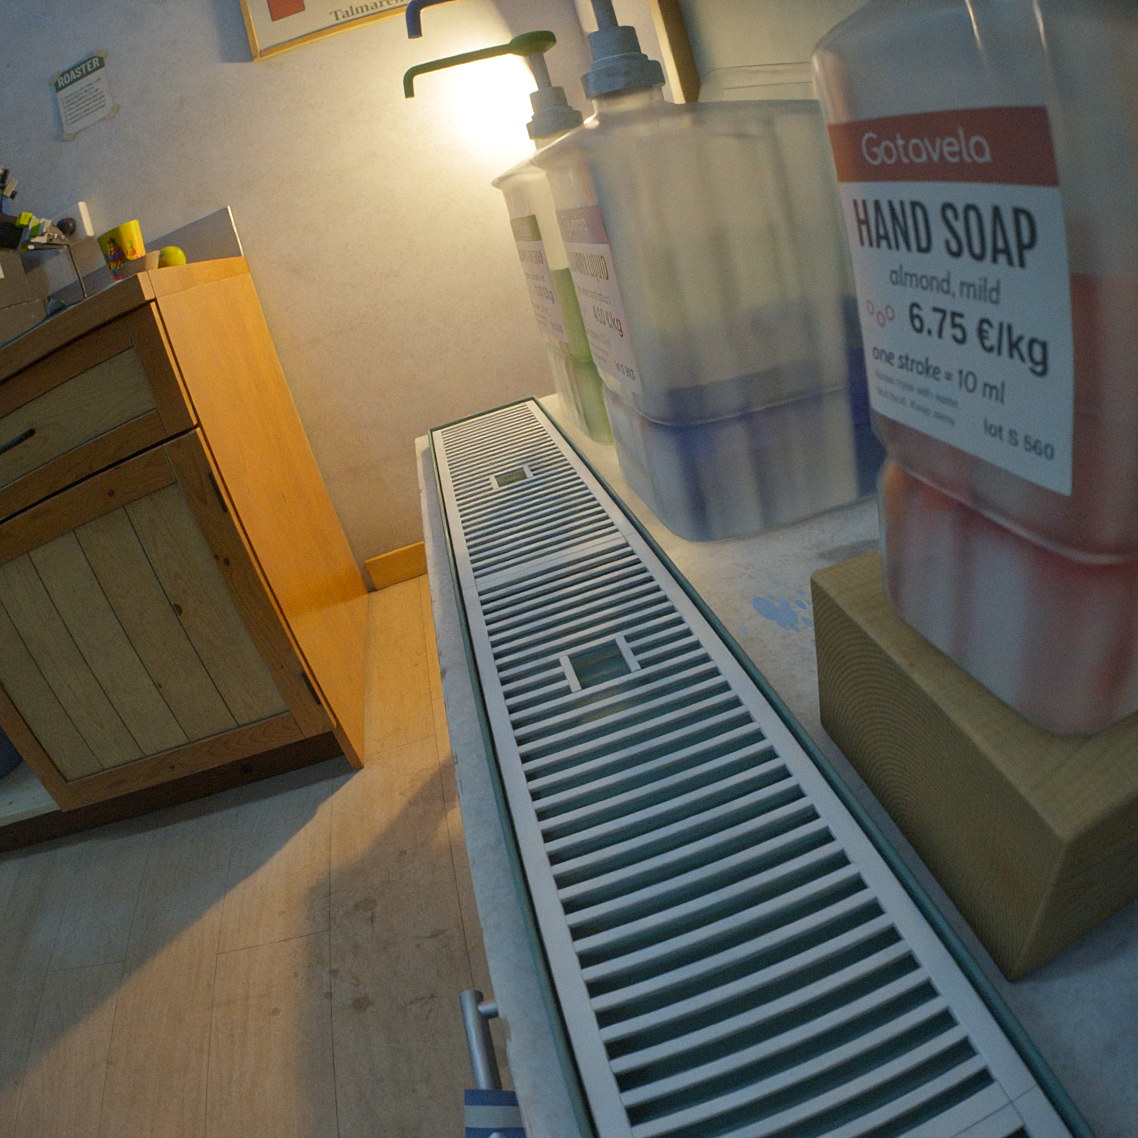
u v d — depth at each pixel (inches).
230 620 39.53
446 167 53.91
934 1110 7.69
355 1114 25.38
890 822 12.78
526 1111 9.52
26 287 44.40
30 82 39.05
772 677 17.34
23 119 40.54
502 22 48.76
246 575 38.41
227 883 39.44
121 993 32.31
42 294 48.64
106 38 39.77
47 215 45.64
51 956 35.03
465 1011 13.64
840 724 14.19
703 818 13.31
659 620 19.28
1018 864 8.40
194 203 49.65
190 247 50.83
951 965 9.20
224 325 43.19
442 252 57.18
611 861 13.59
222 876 40.03
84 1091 26.07
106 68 41.22
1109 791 7.48
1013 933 8.76
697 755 14.92
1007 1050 7.64
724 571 21.94
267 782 47.40
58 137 42.69
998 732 9.00
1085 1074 7.22
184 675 40.23
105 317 29.52
